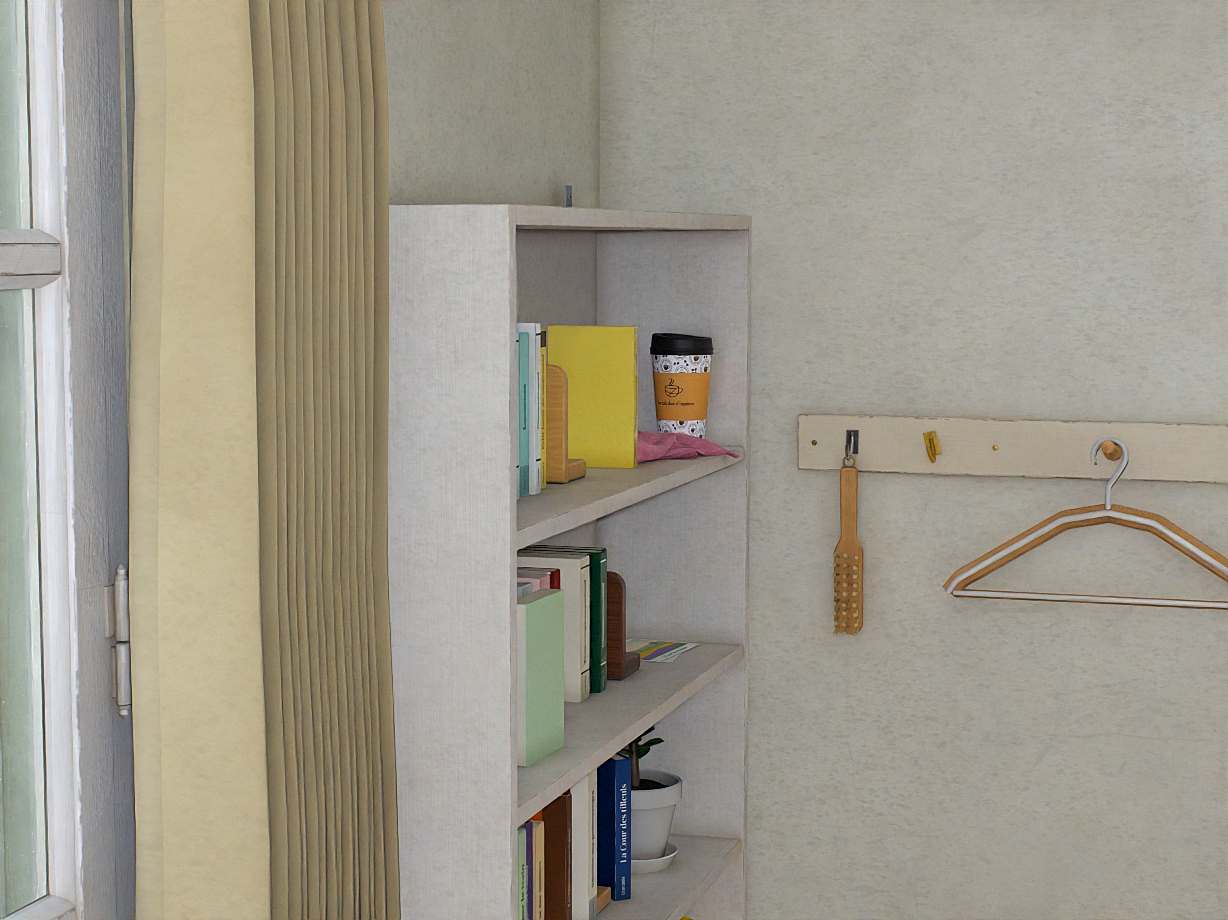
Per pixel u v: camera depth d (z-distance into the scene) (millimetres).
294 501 1867
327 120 1903
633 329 2771
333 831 1945
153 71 1815
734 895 3155
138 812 1880
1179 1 2958
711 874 2984
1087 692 3080
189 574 1811
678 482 2761
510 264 2133
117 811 1943
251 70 1762
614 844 2840
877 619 3158
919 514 3126
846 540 3116
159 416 1841
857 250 3117
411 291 2162
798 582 3187
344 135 1936
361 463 2003
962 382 3091
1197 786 3048
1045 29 3012
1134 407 3025
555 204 3030
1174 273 2993
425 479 2176
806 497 3172
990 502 3095
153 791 1870
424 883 2218
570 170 3088
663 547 3138
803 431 3146
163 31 1805
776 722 3217
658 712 2705
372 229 2002
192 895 1830
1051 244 3037
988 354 3077
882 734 3172
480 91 2739
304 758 1902
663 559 3139
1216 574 2962
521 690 2381
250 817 1817
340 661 1964
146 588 1858
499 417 2147
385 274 2040
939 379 3100
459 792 2197
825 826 3210
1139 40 2977
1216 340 2985
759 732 3226
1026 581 3091
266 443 1828
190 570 1810
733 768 3138
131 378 1853
